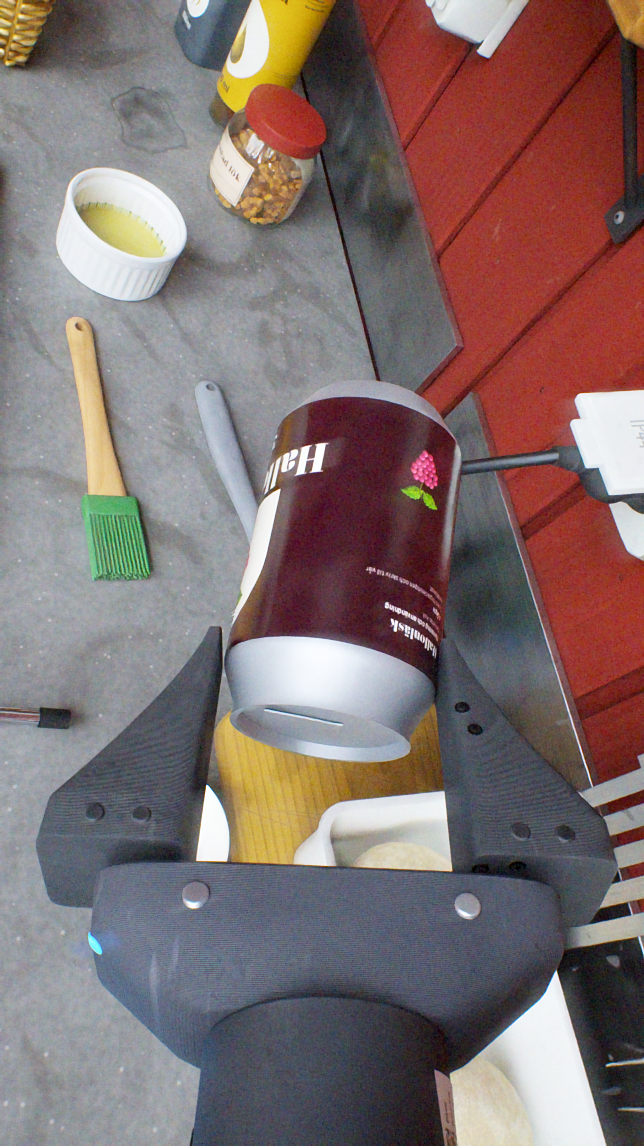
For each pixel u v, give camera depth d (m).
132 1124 0.433
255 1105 0.157
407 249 0.757
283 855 0.514
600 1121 0.525
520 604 0.610
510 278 0.658
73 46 0.787
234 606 0.599
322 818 0.472
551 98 0.635
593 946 0.537
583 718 0.571
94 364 0.624
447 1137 0.163
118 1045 0.445
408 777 0.582
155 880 0.191
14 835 0.466
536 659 0.593
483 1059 0.482
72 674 0.521
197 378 0.678
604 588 0.561
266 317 0.748
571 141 0.613
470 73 0.717
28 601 0.529
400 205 0.771
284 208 0.791
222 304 0.729
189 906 0.187
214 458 0.633
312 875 0.194
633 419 0.426
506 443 0.650
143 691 0.538
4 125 0.701
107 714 0.521
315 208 0.854
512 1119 0.463
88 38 0.803
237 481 0.618
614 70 0.583
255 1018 0.169
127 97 0.792
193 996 0.175
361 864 0.505
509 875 0.211
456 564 0.673
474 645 0.649
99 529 0.563
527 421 0.632
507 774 0.224
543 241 0.630
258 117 0.723
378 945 0.183
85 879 0.213
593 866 0.209
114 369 0.642
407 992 0.176
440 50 0.754
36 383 0.604
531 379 0.631
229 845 0.488
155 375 0.659
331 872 0.195
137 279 0.659
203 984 0.175
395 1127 0.155
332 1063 0.159
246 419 0.683
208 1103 0.165
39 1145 0.412
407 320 0.751
